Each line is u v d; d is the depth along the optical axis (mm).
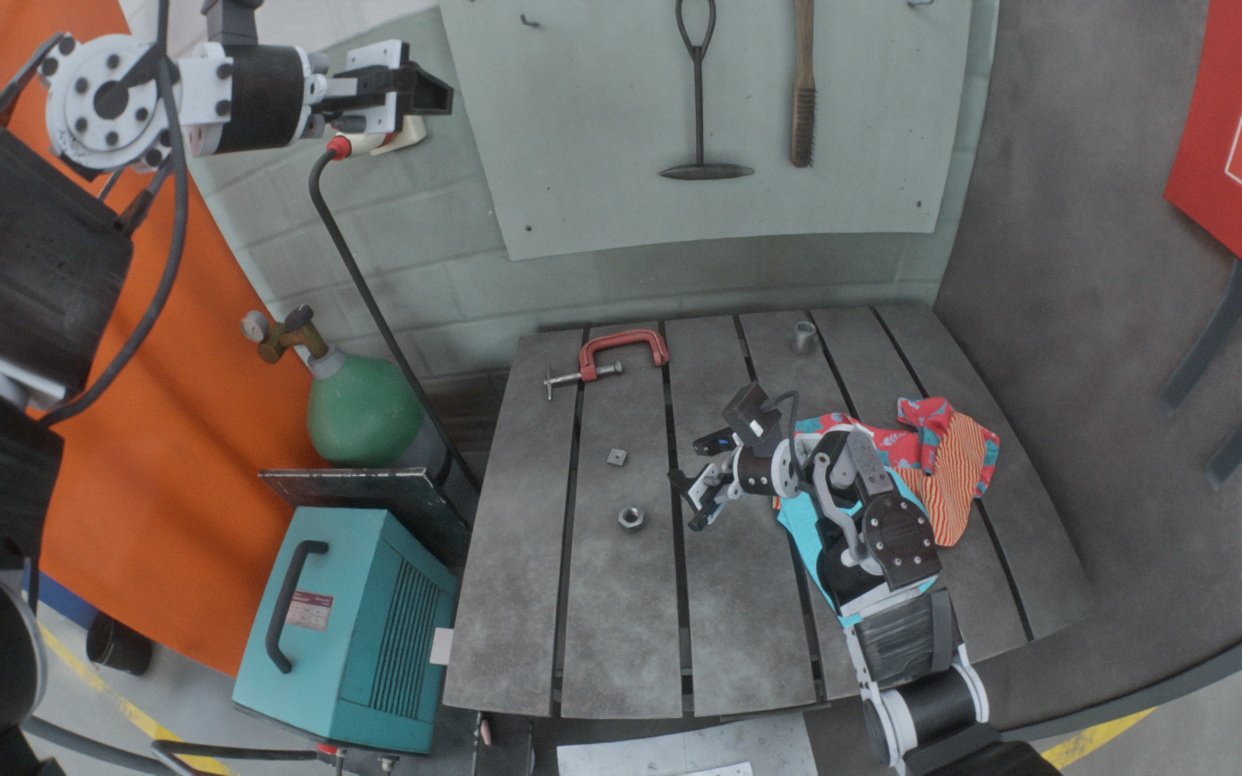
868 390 654
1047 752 666
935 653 234
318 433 683
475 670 445
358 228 745
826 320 784
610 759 633
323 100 176
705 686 408
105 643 1012
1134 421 340
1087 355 423
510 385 773
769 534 521
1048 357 508
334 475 665
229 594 634
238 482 712
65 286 74
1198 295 224
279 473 682
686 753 626
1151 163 250
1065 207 420
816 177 647
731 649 432
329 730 422
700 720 1017
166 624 481
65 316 76
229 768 874
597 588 505
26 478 62
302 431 927
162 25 79
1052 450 506
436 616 764
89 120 72
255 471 801
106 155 86
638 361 771
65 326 76
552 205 700
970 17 414
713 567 503
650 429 664
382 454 728
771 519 535
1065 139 381
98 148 81
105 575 388
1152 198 264
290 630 524
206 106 115
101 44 63
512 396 753
